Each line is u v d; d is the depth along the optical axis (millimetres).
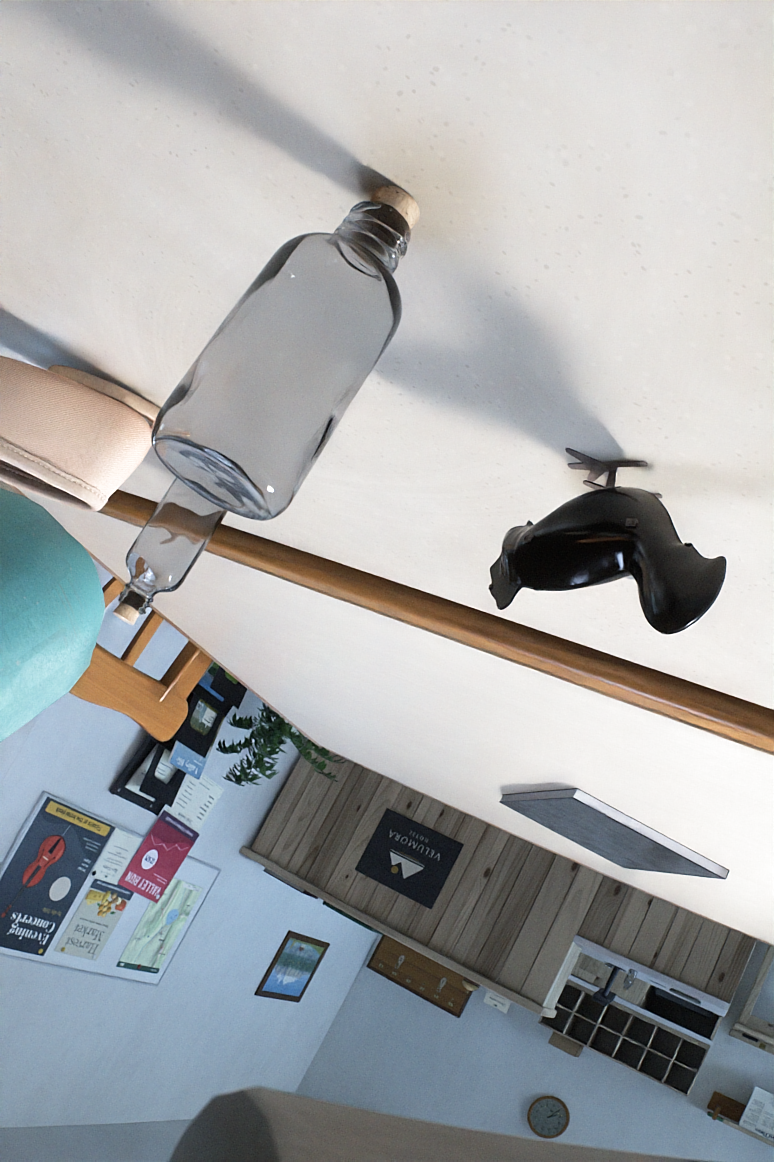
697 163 182
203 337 377
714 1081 5077
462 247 248
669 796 635
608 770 653
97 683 1244
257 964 4907
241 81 225
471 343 289
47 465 447
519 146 203
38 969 3385
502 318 269
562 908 3788
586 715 554
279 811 4474
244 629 853
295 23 198
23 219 353
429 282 270
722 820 623
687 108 171
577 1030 5501
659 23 156
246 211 280
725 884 837
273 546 604
